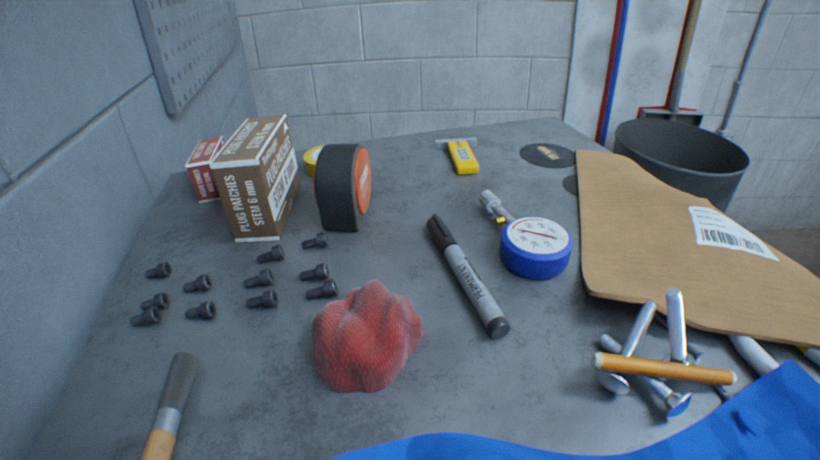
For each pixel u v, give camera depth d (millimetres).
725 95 1373
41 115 275
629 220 348
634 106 1418
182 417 216
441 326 272
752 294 254
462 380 235
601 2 1217
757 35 1217
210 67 790
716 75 1333
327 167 346
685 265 291
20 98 254
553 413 211
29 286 238
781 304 242
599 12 1237
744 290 258
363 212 375
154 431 191
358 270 325
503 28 1312
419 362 248
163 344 263
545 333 260
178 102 569
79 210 313
